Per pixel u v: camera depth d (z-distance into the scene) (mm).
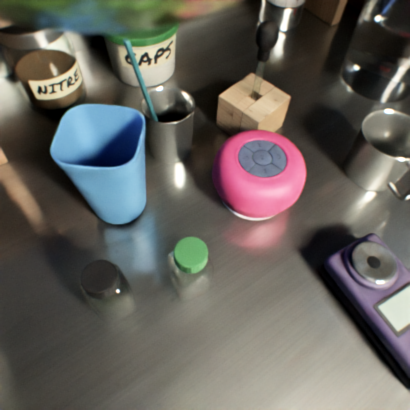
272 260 324
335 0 509
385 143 386
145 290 303
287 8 494
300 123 421
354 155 360
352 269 287
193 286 307
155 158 378
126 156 324
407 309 276
